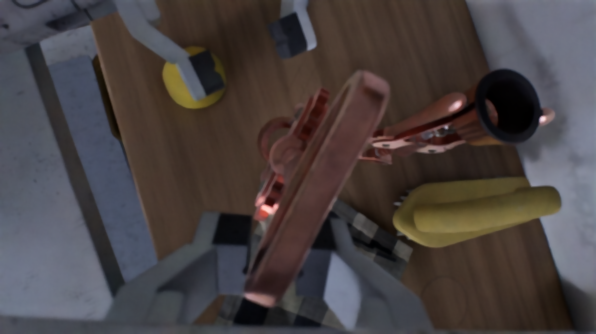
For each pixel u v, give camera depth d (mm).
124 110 308
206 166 318
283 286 75
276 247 74
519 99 178
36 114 321
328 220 101
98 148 897
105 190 890
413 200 319
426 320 69
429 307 350
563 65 322
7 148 313
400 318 69
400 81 372
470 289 363
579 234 355
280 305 314
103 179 892
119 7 123
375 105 71
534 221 390
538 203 291
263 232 320
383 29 374
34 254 308
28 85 322
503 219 283
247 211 322
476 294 364
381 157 331
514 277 376
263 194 157
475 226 279
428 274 354
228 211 318
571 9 301
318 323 320
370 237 342
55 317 306
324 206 75
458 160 377
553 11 316
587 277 359
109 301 317
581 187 339
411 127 208
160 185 308
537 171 382
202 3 334
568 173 348
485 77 166
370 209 348
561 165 353
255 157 329
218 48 333
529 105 173
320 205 75
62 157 323
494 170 385
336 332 57
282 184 154
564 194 359
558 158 354
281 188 157
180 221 308
